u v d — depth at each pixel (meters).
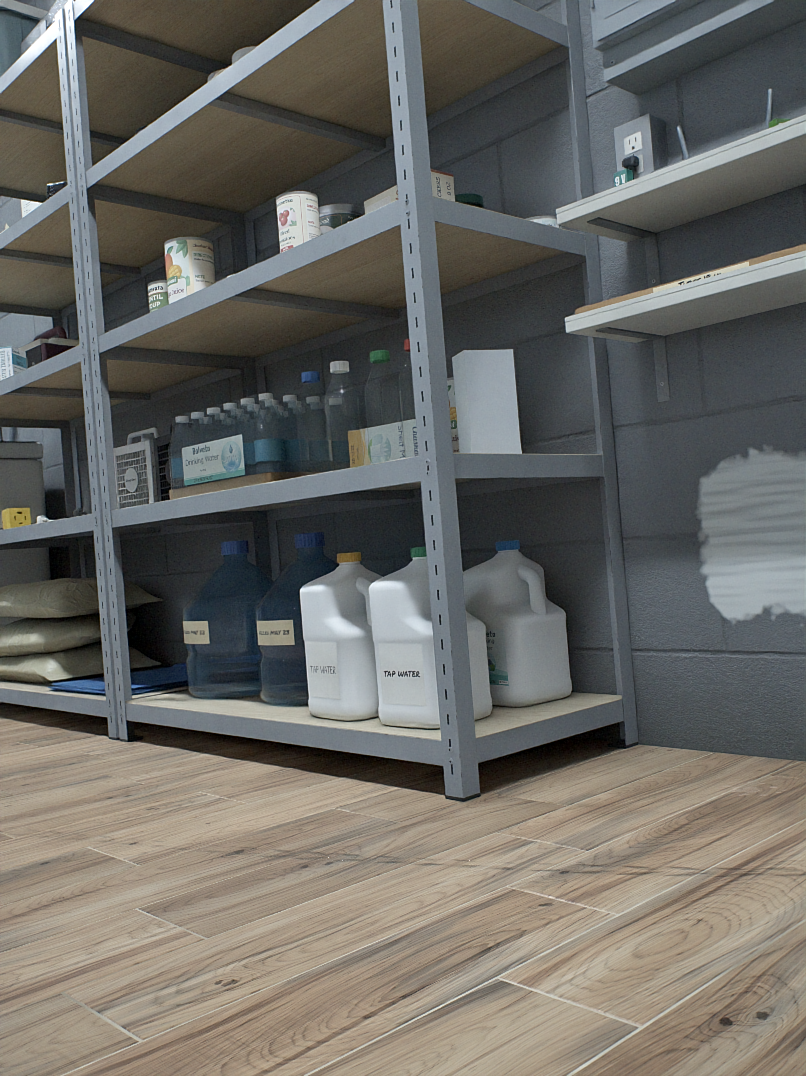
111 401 3.153
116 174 2.333
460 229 1.715
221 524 2.810
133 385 2.912
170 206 2.512
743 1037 0.765
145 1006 0.902
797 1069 0.714
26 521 2.836
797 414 1.602
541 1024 0.811
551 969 0.913
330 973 0.942
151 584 3.130
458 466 1.575
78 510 2.547
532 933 1.000
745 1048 0.749
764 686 1.665
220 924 1.094
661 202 1.607
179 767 1.972
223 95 1.964
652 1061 0.741
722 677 1.720
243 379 2.651
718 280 1.474
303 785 1.732
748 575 1.675
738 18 1.542
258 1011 0.874
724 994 0.837
